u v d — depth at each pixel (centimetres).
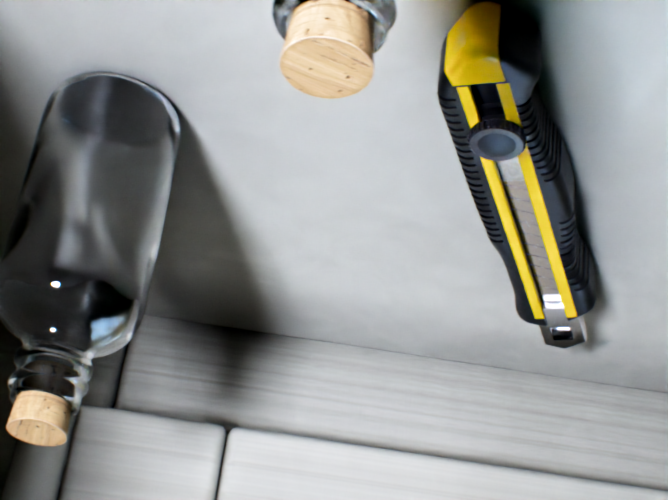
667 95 38.3
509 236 41.7
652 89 38.2
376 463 47.9
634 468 51.1
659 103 38.6
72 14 38.4
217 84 40.2
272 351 52.1
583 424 51.8
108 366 51.2
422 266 47.0
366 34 22.7
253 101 40.6
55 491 45.8
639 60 37.3
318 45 22.4
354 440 50.6
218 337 52.2
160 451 47.4
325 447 48.0
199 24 38.1
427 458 48.2
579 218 43.6
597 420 51.9
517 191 40.4
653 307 47.4
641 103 38.7
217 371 51.5
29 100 41.8
